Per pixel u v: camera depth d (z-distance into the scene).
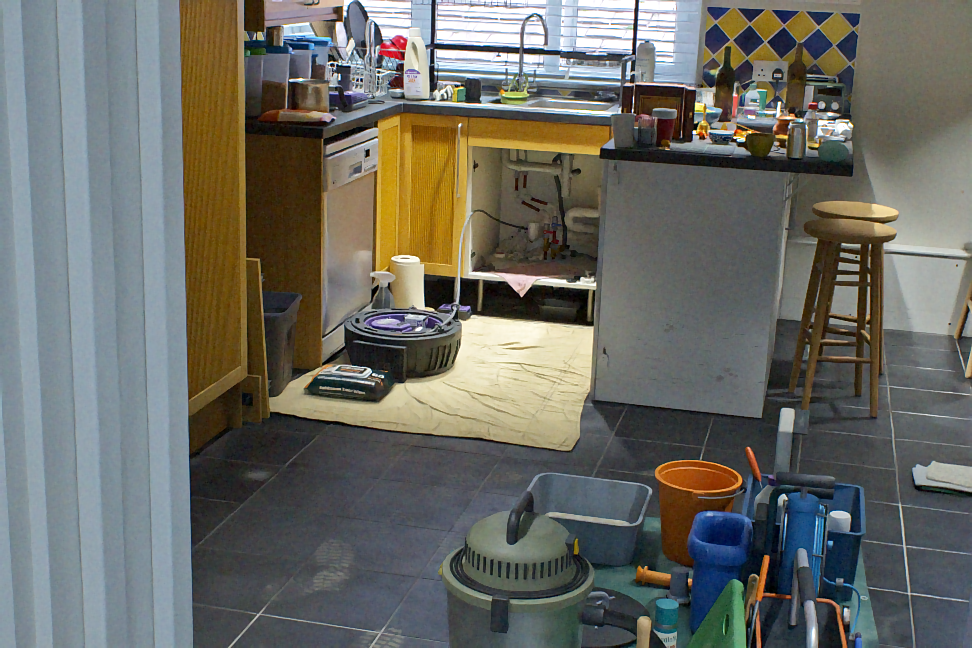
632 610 3.346
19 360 0.588
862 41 5.933
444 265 5.986
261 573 3.531
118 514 0.646
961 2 5.802
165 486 0.697
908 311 6.055
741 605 2.946
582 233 6.342
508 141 5.785
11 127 0.564
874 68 5.948
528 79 6.196
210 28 4.024
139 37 0.641
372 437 4.529
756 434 4.693
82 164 0.588
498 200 6.411
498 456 4.405
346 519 3.879
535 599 2.743
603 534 3.620
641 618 2.654
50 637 0.622
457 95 5.917
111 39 0.622
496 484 4.172
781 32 5.996
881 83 5.956
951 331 6.032
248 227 5.135
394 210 5.933
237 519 3.853
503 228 6.484
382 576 3.540
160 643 0.721
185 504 0.716
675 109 5.087
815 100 5.891
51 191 0.585
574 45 6.479
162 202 0.660
